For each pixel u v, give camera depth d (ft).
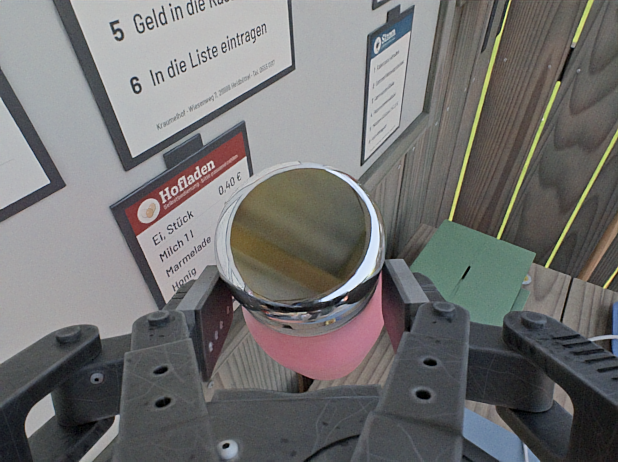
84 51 0.597
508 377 0.303
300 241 0.393
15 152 0.567
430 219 3.622
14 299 0.648
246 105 0.945
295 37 1.010
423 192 3.012
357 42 1.281
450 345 0.249
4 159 0.559
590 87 3.123
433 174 3.090
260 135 1.028
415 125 2.000
